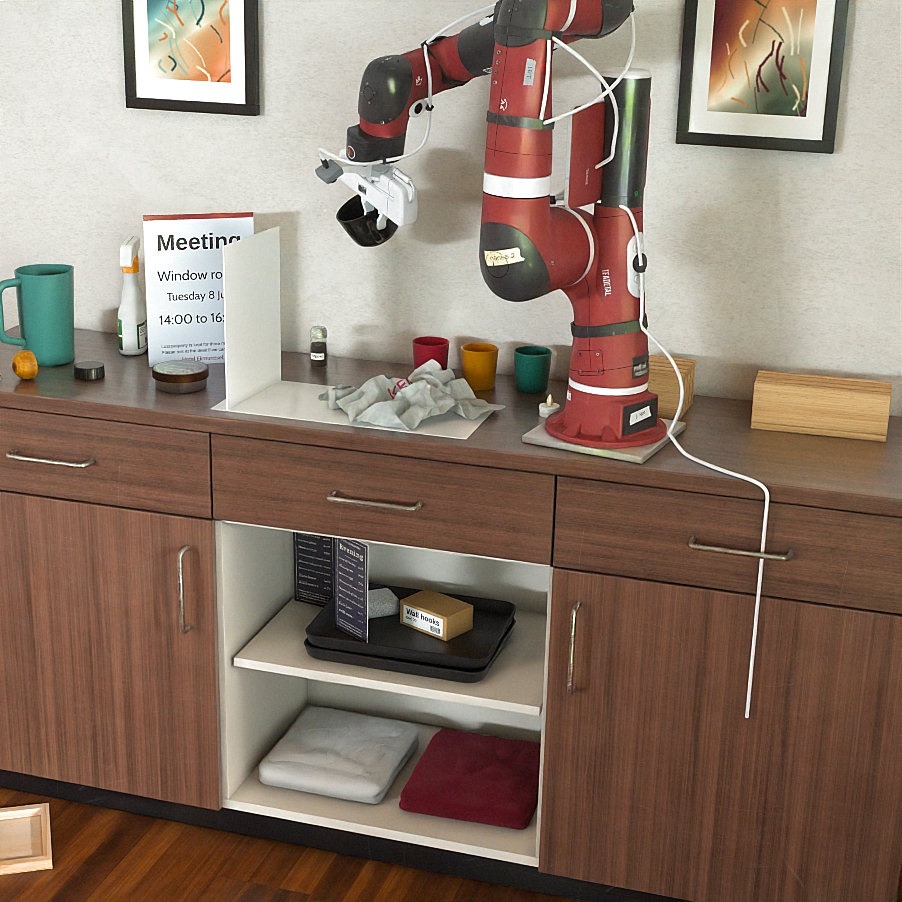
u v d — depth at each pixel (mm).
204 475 2882
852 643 2623
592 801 2857
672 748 2778
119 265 3322
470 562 3272
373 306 3186
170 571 2967
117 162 3251
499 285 2550
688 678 2728
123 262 3129
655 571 2685
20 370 2992
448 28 2746
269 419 2825
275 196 3174
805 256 2909
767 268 2936
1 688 3168
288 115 3114
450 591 3306
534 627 3194
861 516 2553
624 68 2494
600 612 2738
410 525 2792
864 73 2783
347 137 2791
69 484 2972
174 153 3208
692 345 3021
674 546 2661
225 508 2891
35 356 3097
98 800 3276
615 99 2562
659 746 2785
